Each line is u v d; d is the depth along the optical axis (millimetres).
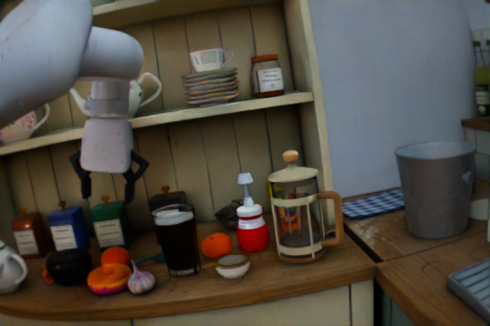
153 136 1133
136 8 900
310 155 1088
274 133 1162
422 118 1212
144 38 1087
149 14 994
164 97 1118
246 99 1091
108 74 572
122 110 732
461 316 488
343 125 1192
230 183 1174
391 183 1235
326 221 1015
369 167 1220
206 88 944
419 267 687
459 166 738
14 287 768
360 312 772
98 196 1144
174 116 925
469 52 1192
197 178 1163
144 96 1113
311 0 1124
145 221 1169
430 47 1178
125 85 729
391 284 660
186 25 1092
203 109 928
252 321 751
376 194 1199
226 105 931
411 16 1157
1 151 894
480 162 1146
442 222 775
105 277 760
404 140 1217
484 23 1070
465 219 785
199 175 1162
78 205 1143
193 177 1161
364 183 1226
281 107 1152
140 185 1151
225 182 1172
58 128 1102
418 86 1194
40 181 1120
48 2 314
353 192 1227
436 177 753
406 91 1193
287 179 777
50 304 719
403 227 898
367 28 1152
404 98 1196
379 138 1208
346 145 1202
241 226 892
